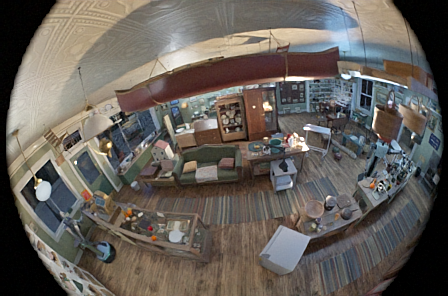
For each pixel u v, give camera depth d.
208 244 1.829
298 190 2.662
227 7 0.611
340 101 5.020
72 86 0.685
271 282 1.148
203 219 2.548
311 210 1.592
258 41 1.822
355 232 1.231
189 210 2.812
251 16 0.799
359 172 2.325
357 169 2.437
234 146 3.478
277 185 2.756
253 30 1.213
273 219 2.232
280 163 2.759
